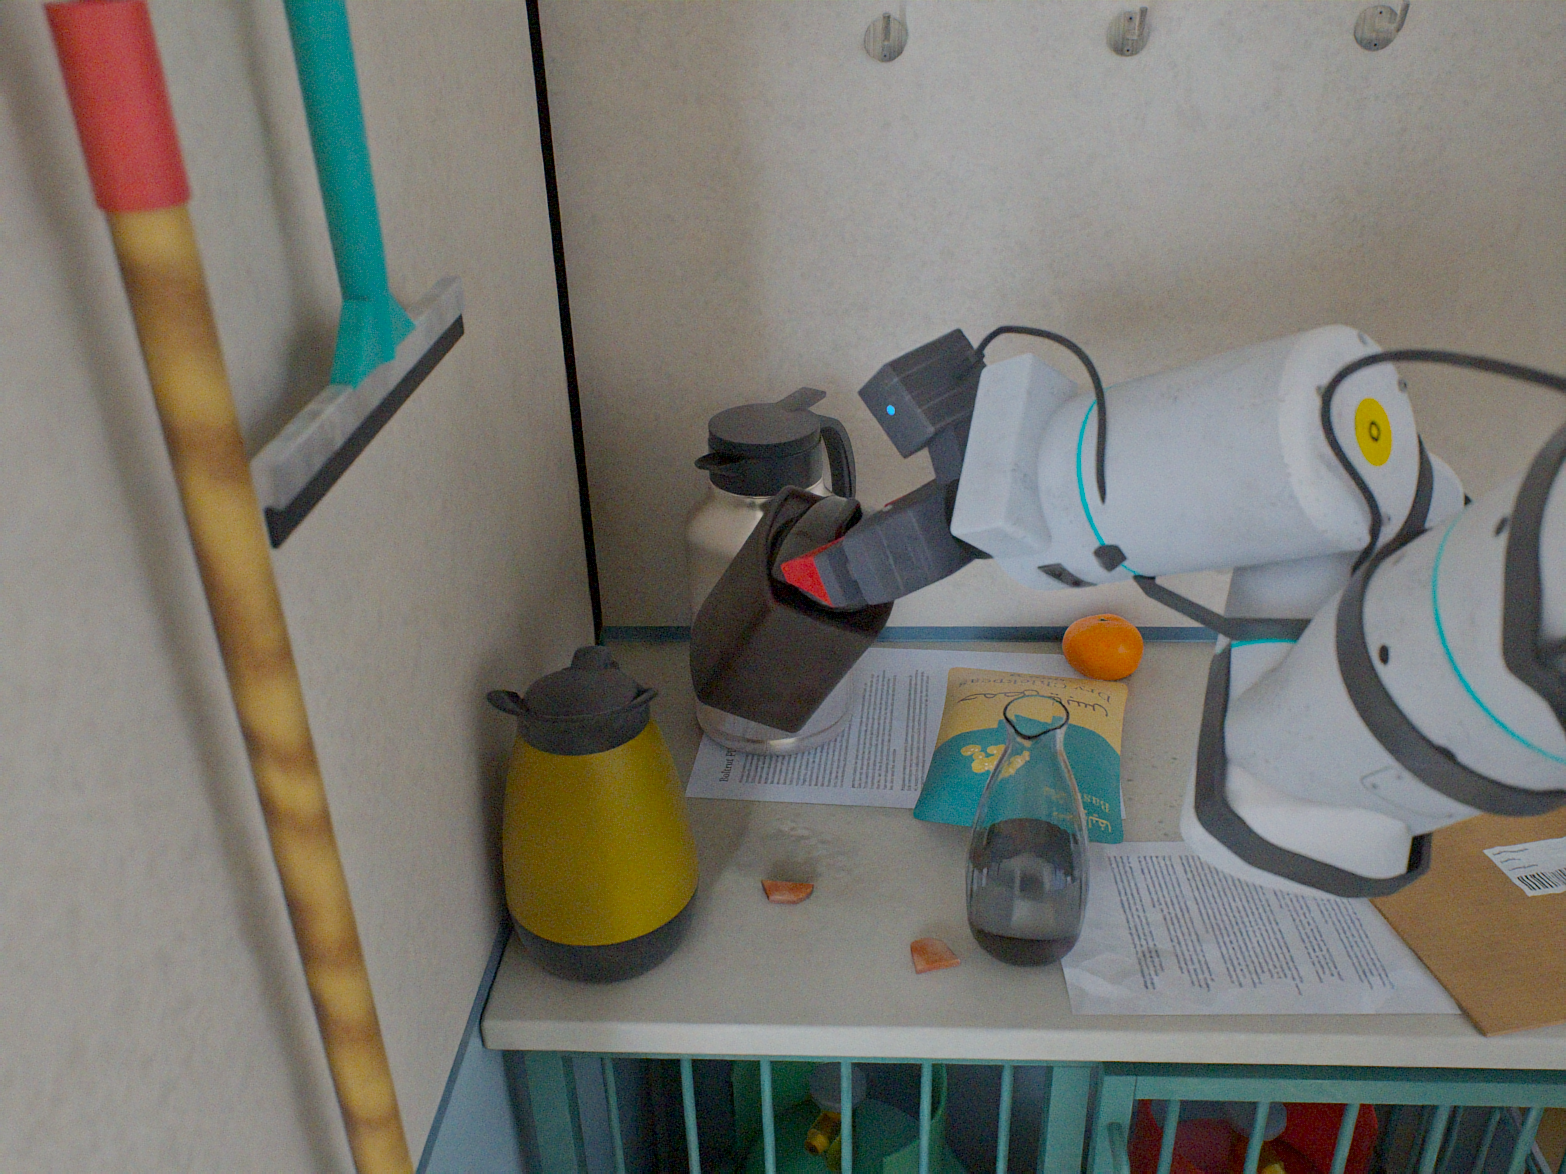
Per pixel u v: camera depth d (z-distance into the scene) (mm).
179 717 481
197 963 493
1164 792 1037
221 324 512
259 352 544
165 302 395
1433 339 1098
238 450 426
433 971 764
